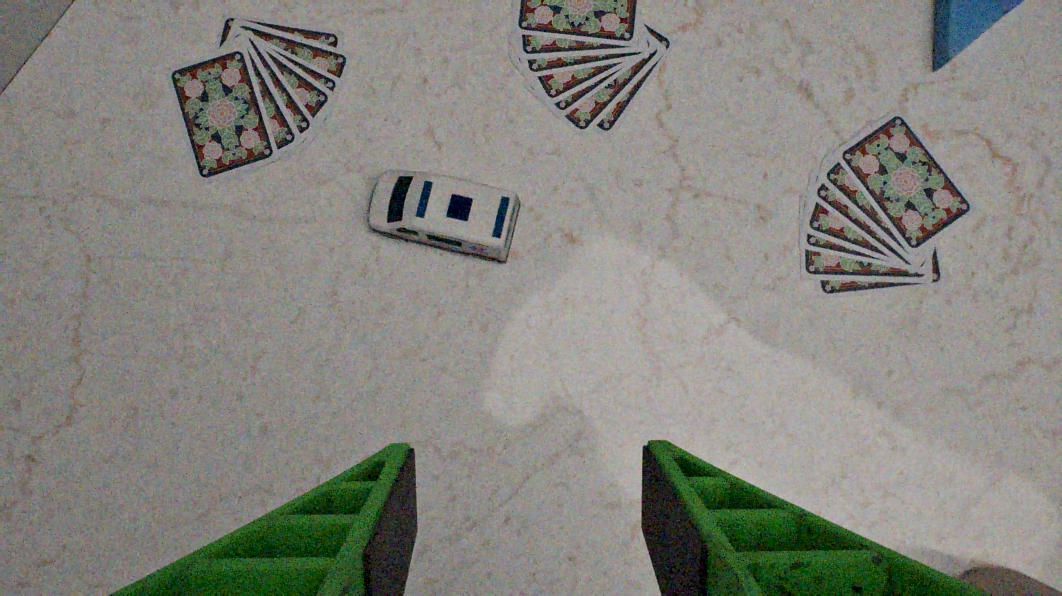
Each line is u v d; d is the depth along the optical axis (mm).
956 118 395
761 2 403
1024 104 396
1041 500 369
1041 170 391
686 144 393
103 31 401
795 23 402
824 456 372
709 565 107
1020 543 367
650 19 402
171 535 367
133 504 369
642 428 374
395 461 144
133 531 367
